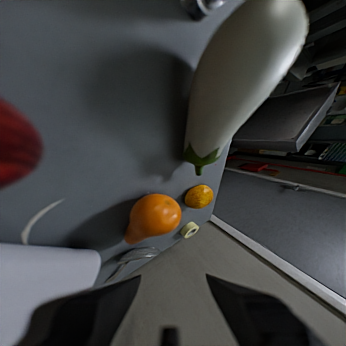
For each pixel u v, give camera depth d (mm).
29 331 71
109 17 69
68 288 93
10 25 54
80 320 68
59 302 86
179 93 115
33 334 72
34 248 94
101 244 157
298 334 55
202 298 302
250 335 65
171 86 108
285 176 1004
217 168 239
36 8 55
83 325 67
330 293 291
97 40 70
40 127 74
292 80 1076
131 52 81
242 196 748
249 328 65
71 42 65
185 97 121
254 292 77
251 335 64
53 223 108
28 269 80
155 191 166
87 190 111
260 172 1125
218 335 247
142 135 115
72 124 82
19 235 97
